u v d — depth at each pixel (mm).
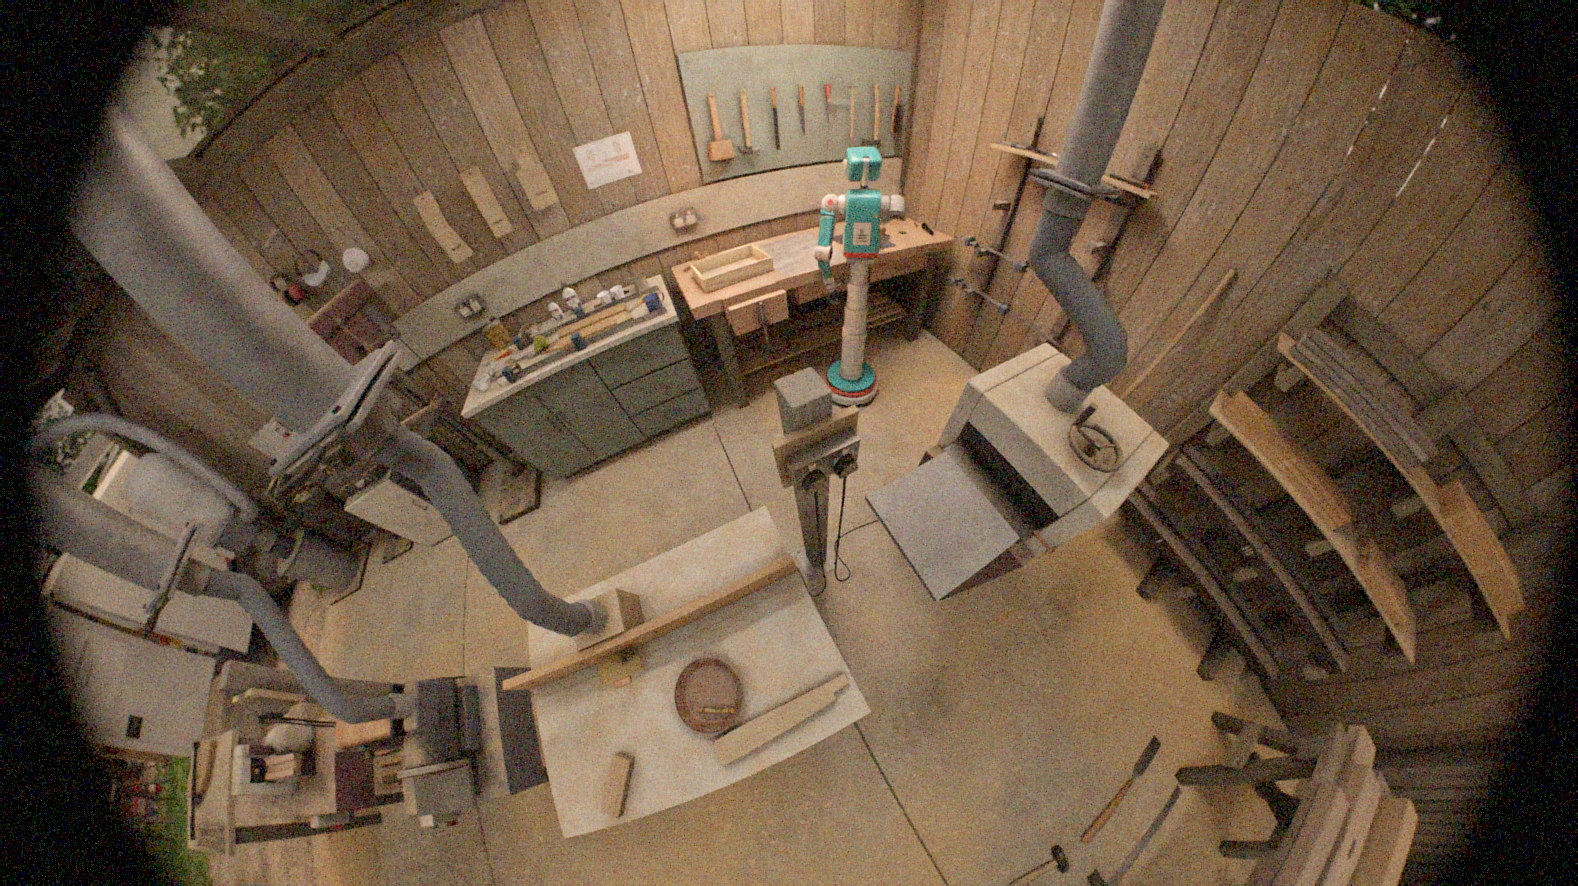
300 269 638
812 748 1060
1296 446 555
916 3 1048
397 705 376
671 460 1949
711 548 728
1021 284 1612
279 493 123
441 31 463
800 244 1788
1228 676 879
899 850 799
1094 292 517
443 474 314
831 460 587
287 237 525
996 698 1095
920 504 799
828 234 1298
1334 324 412
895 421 2010
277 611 223
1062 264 542
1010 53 930
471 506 342
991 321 1937
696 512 1727
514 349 1447
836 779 983
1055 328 1500
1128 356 1221
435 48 495
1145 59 229
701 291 1509
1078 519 594
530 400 1354
